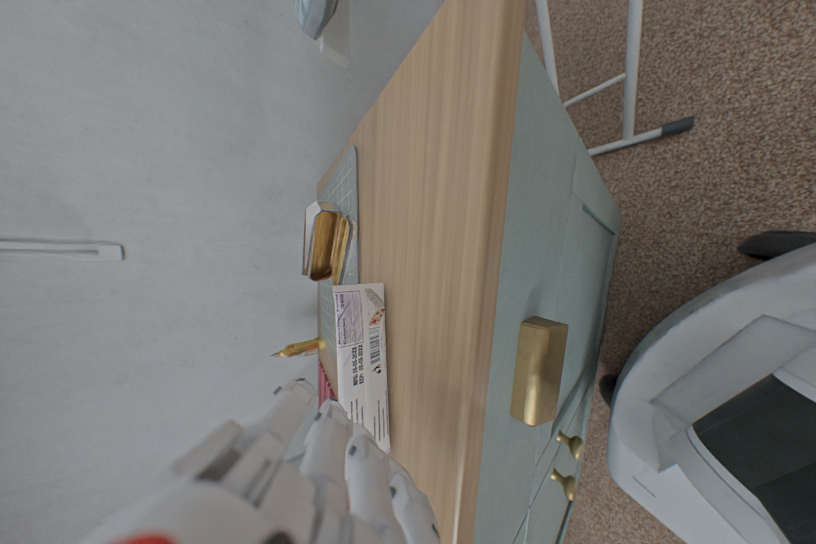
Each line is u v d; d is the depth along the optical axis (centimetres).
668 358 33.1
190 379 32.8
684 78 48.9
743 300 27.7
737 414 21.4
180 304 31.1
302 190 39.9
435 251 11.0
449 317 10.2
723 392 30.2
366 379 14.1
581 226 27.2
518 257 13.5
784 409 18.7
